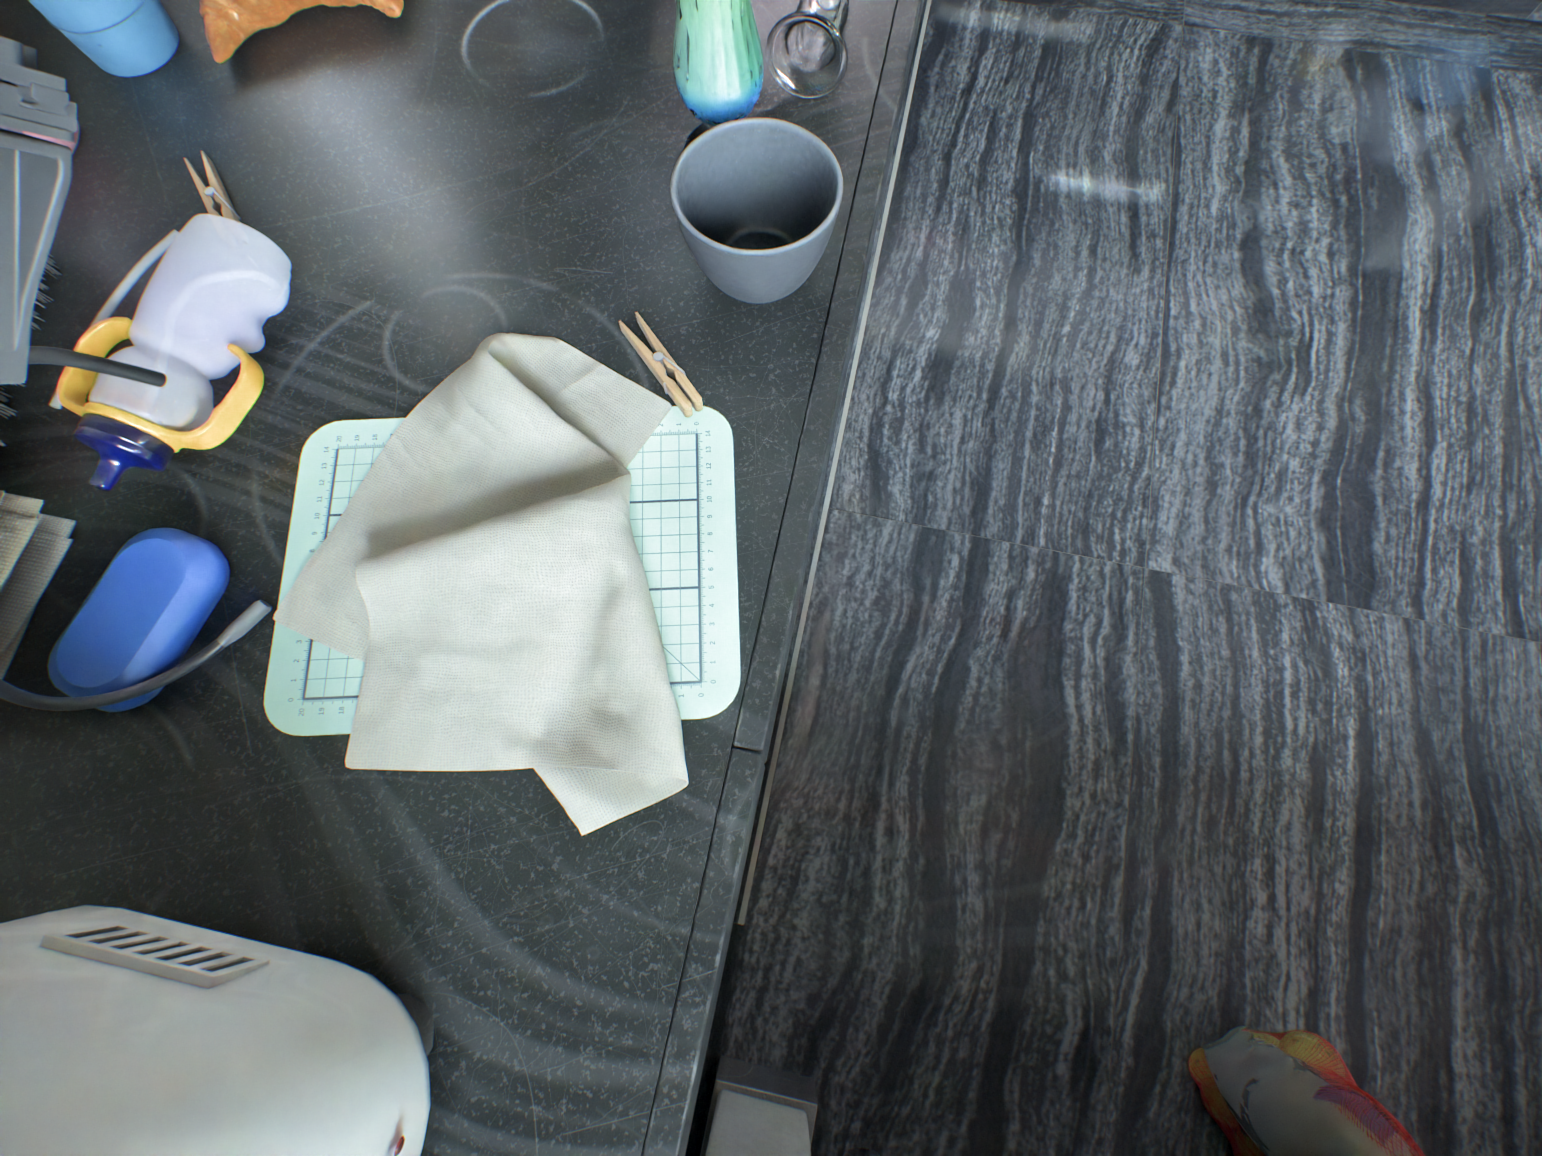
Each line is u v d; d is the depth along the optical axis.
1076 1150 1.029
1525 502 1.298
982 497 1.312
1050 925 1.112
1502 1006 1.074
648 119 0.517
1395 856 1.134
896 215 1.490
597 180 0.502
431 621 0.396
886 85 0.523
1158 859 1.137
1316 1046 0.953
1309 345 1.393
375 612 0.404
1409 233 1.463
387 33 0.543
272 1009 0.287
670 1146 0.341
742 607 0.415
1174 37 1.618
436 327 0.470
